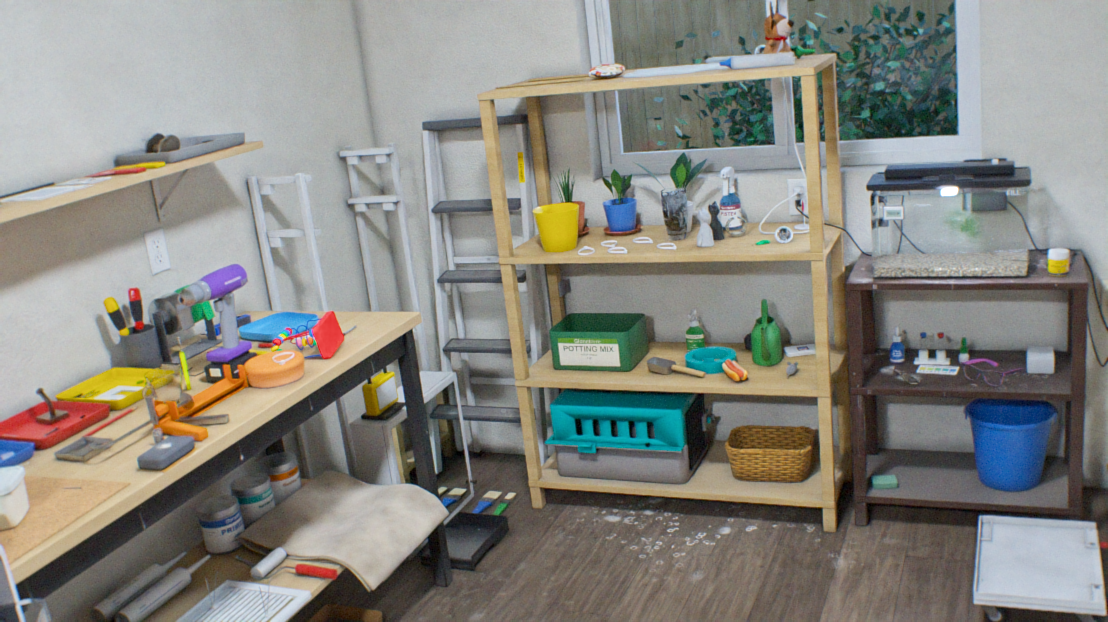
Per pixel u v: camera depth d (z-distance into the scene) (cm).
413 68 370.5
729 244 317.3
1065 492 304.8
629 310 367.2
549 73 352.4
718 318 355.9
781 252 301.6
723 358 341.1
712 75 292.5
